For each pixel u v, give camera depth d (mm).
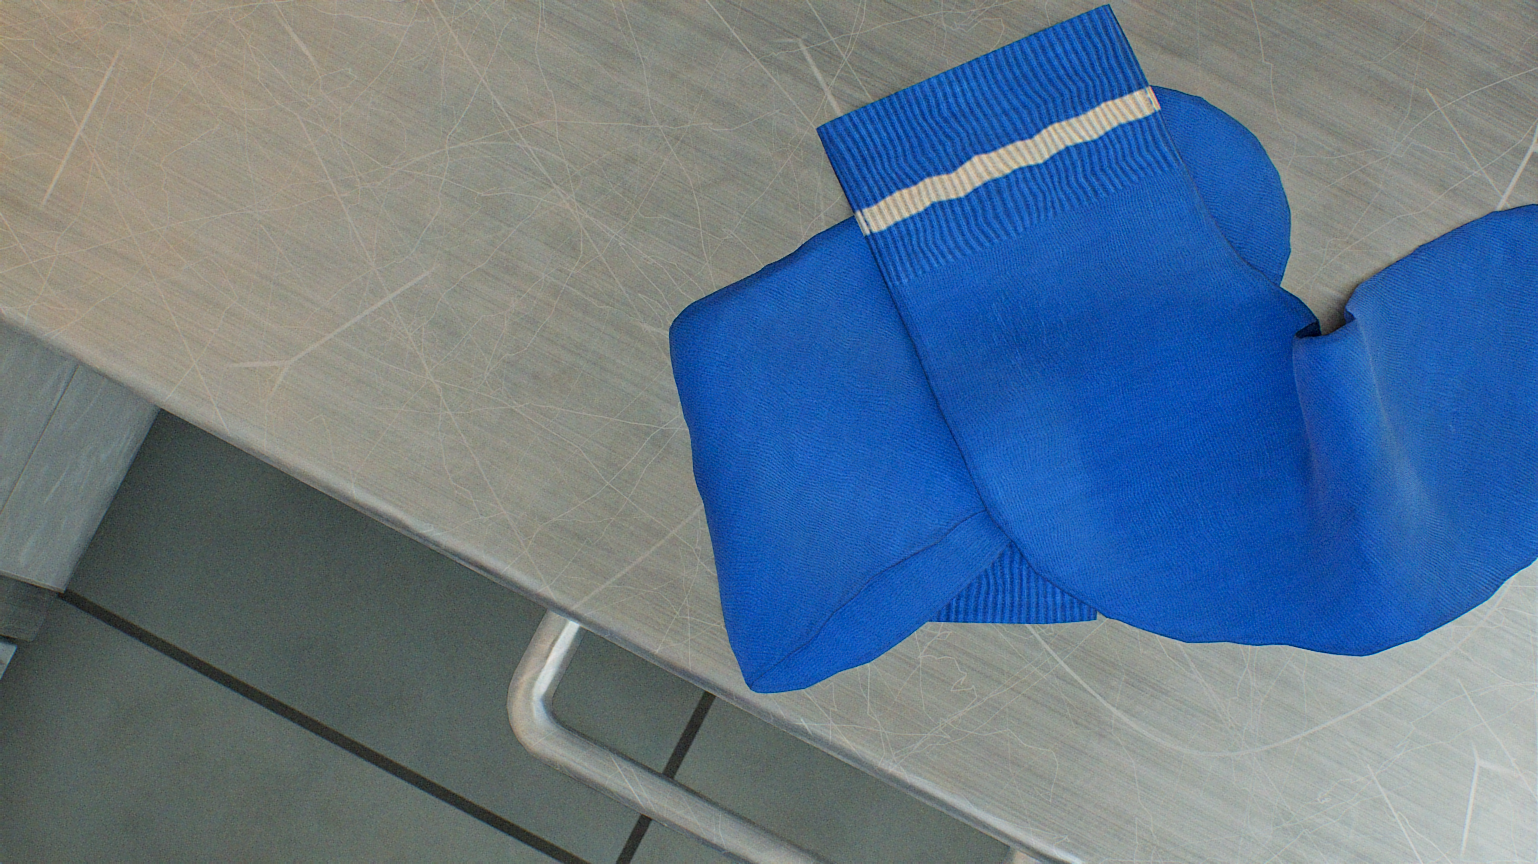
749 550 851
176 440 1734
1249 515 867
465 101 879
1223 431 869
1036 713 864
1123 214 872
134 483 1731
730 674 864
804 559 853
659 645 865
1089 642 866
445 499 869
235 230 876
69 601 1725
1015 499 859
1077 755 863
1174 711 864
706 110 880
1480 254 874
